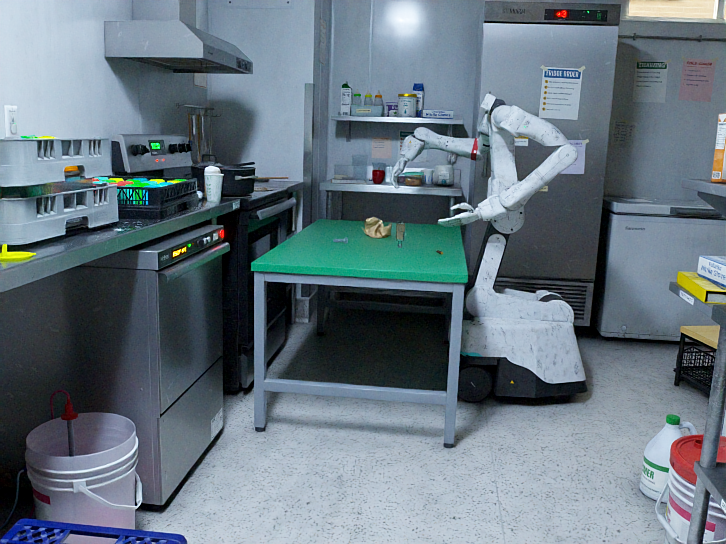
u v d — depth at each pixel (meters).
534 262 3.949
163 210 2.141
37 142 1.563
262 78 4.103
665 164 4.470
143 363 2.016
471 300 3.164
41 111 2.433
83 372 2.048
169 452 2.137
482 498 2.278
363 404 3.053
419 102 4.490
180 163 3.516
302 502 2.219
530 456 2.594
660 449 2.265
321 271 2.563
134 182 2.428
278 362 3.575
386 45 4.551
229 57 3.150
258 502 2.209
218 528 2.053
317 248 2.966
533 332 3.036
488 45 3.751
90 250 1.659
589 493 2.327
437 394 2.612
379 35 4.544
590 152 3.792
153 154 3.196
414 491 2.312
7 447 2.136
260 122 4.156
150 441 2.064
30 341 2.051
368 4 4.514
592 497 2.301
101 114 2.870
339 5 4.539
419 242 3.229
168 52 2.822
